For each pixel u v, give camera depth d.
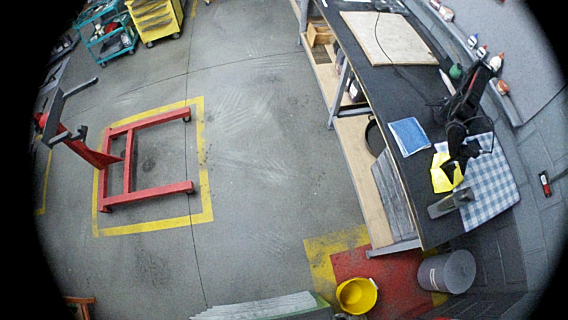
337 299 1.528
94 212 1.602
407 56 1.232
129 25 2.384
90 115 1.996
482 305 1.078
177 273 1.513
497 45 0.885
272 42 2.456
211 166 1.860
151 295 1.412
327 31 2.311
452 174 0.721
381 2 1.430
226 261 1.588
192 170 1.836
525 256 0.898
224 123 2.017
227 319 0.859
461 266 1.261
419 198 0.924
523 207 0.939
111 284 1.383
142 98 2.096
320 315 0.841
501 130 1.056
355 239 1.706
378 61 1.187
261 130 2.009
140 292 1.406
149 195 1.567
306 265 1.617
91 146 1.850
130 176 1.652
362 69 1.179
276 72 2.272
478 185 0.962
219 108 2.075
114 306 1.307
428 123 1.076
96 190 1.684
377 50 1.225
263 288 1.533
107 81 2.196
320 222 1.744
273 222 1.724
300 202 1.794
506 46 0.825
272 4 2.802
